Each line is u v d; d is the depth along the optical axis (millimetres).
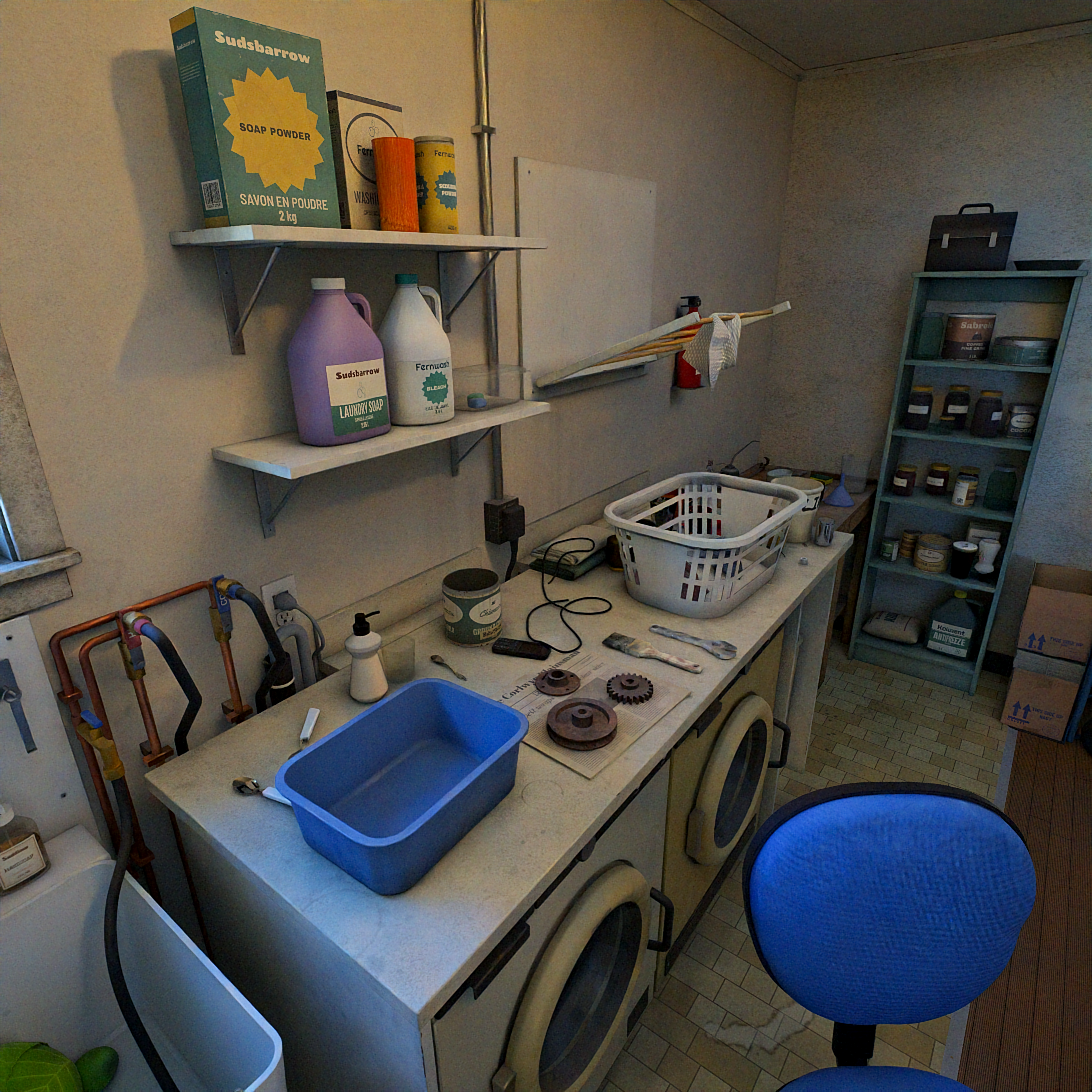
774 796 2153
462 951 826
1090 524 2682
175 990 1004
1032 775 2435
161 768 1141
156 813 1245
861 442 3102
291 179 1041
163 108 1014
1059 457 2677
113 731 1151
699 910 1837
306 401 1146
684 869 1662
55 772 1081
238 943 1181
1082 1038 1604
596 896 1190
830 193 2878
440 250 1451
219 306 1141
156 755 1167
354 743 1065
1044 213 2486
